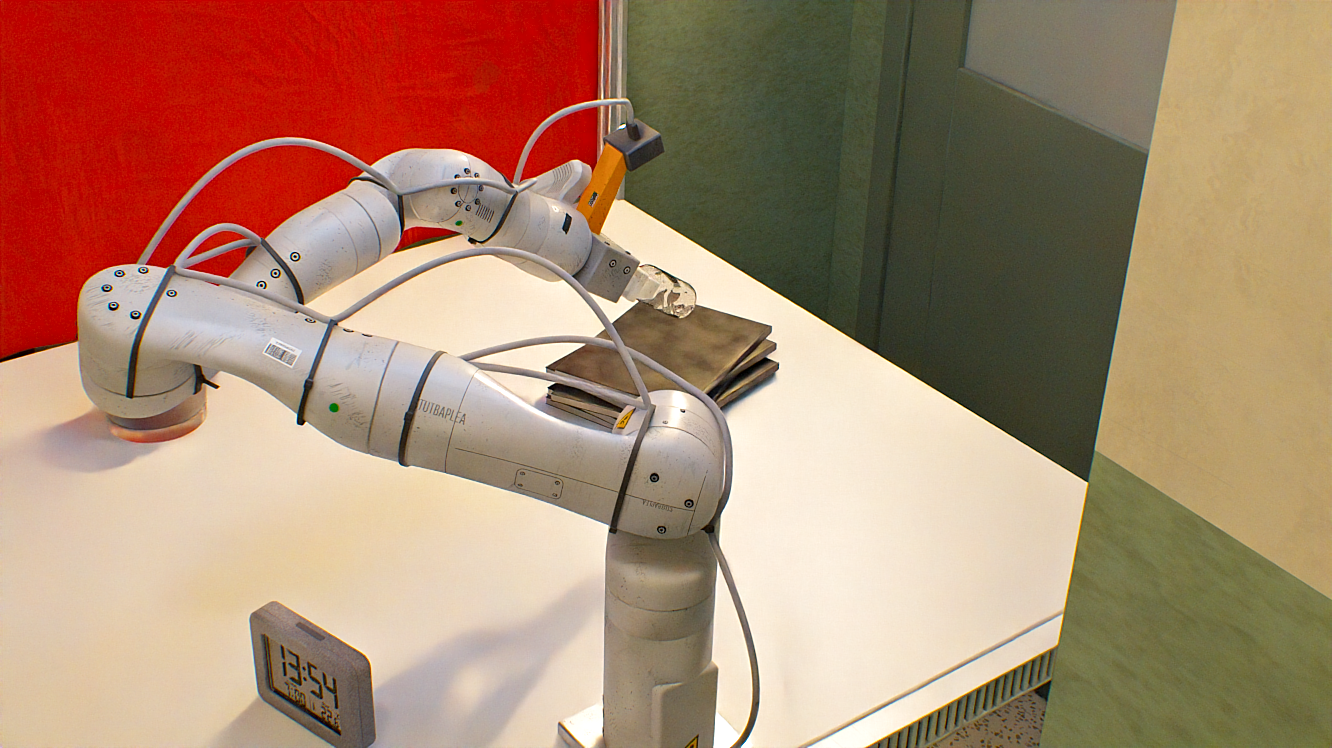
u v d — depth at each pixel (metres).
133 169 2.055
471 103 2.308
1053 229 2.438
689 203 2.713
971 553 1.762
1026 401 2.583
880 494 1.851
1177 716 0.696
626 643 1.397
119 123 2.019
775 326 2.171
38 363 2.042
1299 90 0.568
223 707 1.530
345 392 1.286
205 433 1.919
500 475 1.308
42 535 1.744
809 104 2.766
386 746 1.492
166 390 1.317
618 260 1.644
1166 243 0.635
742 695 1.563
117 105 2.008
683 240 2.379
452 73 2.261
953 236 2.623
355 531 1.766
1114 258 2.353
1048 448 2.569
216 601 1.660
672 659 1.396
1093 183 2.349
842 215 2.896
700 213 2.736
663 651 1.390
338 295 2.211
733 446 1.926
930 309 2.716
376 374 1.290
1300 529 0.617
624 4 2.339
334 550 1.736
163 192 2.088
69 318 2.075
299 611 1.650
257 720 1.516
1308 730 0.639
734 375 2.007
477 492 1.833
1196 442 0.648
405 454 1.305
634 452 1.287
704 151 2.683
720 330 2.064
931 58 2.559
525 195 1.577
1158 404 0.660
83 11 1.935
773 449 1.923
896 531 1.792
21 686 1.546
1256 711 0.659
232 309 1.301
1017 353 2.571
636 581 1.363
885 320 2.821
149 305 1.281
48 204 1.996
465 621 1.644
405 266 2.287
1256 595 0.643
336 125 2.190
